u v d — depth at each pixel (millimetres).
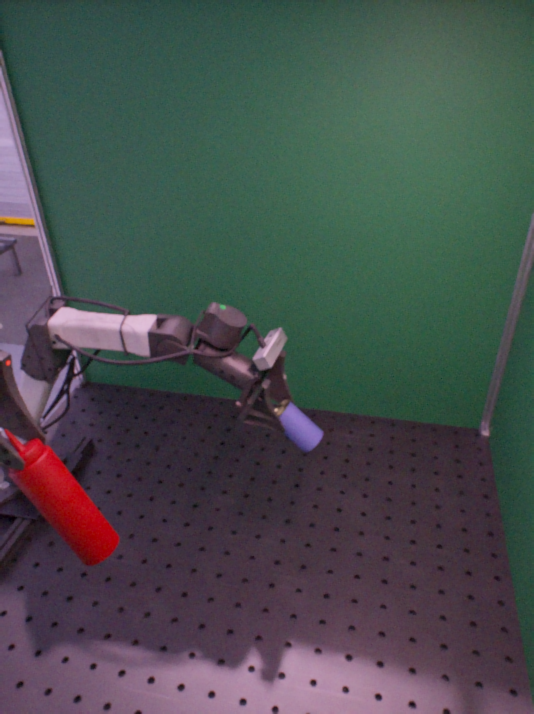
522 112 972
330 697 846
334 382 1389
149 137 1149
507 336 1194
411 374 1325
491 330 1215
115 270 1352
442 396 1340
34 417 1070
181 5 1000
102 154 1193
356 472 1251
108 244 1315
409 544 1082
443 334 1247
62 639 934
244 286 1295
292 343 1353
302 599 987
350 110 1033
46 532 1127
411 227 1129
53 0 1044
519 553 980
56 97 1146
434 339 1259
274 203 1166
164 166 1176
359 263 1198
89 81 1113
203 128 1113
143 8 1017
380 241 1160
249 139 1105
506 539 1076
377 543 1085
